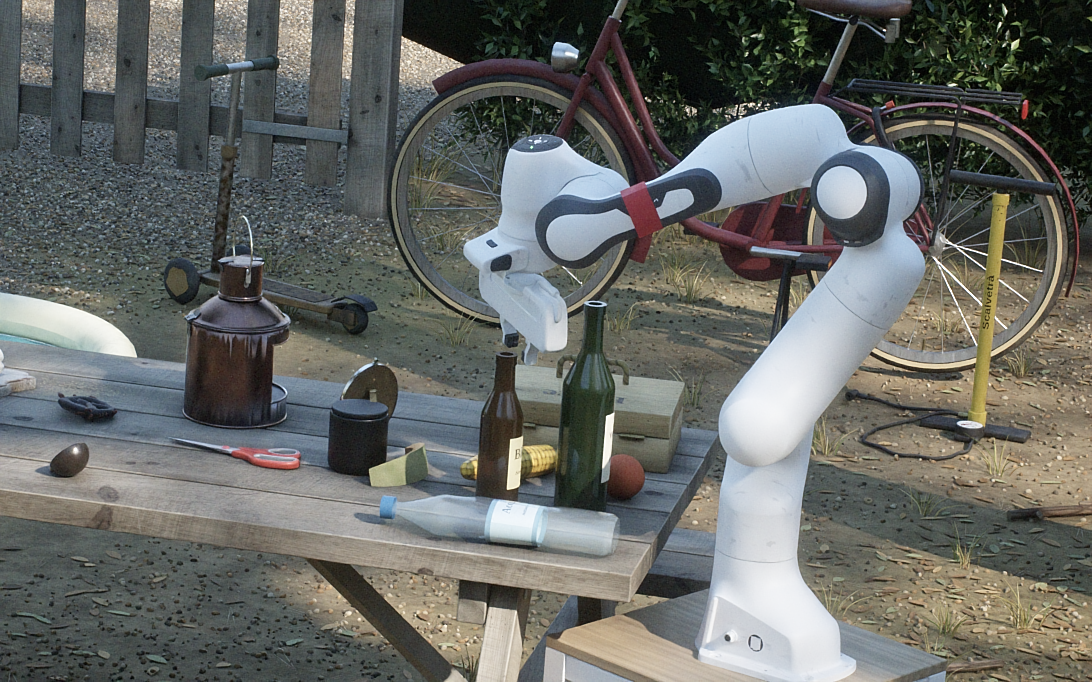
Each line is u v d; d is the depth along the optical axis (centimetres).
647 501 449.7
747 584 424.5
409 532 428.8
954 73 953.0
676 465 467.6
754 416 412.1
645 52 987.8
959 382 810.3
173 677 574.7
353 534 426.4
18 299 754.5
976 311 886.8
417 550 423.9
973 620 635.7
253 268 468.7
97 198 944.4
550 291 433.7
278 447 462.3
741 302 877.8
